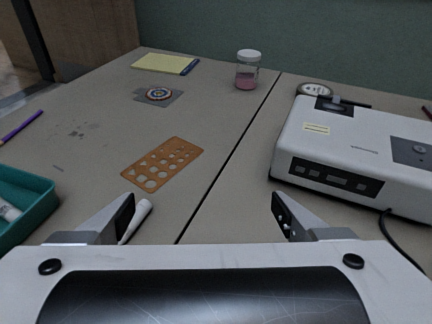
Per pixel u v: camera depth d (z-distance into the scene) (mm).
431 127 515
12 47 2618
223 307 52
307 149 455
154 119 693
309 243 91
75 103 747
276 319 50
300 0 1711
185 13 2067
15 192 490
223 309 52
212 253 86
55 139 620
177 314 51
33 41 2286
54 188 455
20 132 637
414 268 78
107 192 500
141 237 430
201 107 744
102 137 629
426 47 1593
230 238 432
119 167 553
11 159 563
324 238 102
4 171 483
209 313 51
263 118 709
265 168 561
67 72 2374
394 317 62
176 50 2295
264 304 52
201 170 552
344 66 1840
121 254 85
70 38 2127
